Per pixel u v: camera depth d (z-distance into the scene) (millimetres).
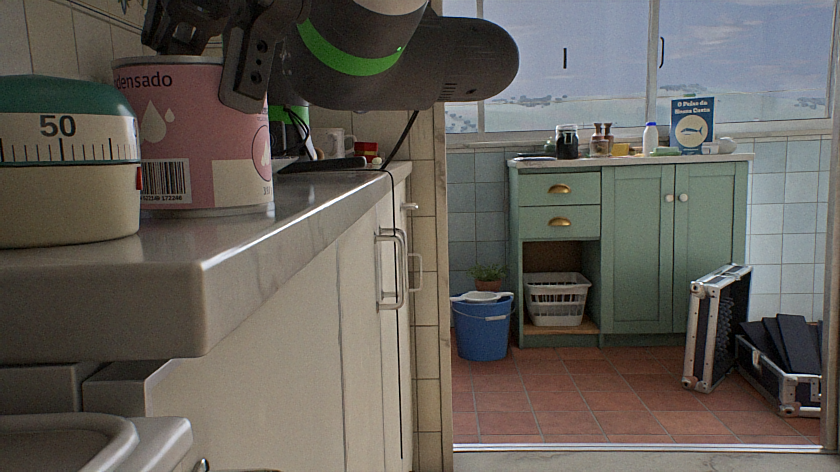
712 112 3180
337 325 605
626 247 3152
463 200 3573
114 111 265
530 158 3084
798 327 2728
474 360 3086
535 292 3254
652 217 3131
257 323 346
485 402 2588
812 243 3549
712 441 2229
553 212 3133
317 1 694
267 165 383
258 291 272
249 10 345
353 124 1857
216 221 332
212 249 236
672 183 3101
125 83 353
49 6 1269
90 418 197
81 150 254
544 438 2265
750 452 2152
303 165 966
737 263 3138
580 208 3127
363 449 777
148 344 212
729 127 3531
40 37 1236
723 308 2844
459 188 3565
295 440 428
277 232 307
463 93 879
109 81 1474
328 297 561
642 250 3151
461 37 849
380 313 1017
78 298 211
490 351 3070
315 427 494
